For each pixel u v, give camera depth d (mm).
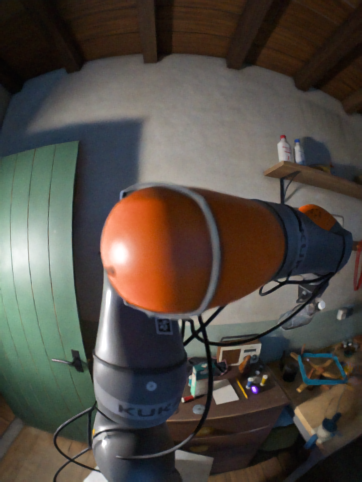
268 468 644
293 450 737
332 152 893
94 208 884
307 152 889
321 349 1042
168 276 118
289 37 467
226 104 842
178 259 115
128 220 129
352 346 968
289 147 765
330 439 354
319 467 481
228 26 508
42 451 640
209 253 117
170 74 803
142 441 212
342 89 702
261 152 883
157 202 123
